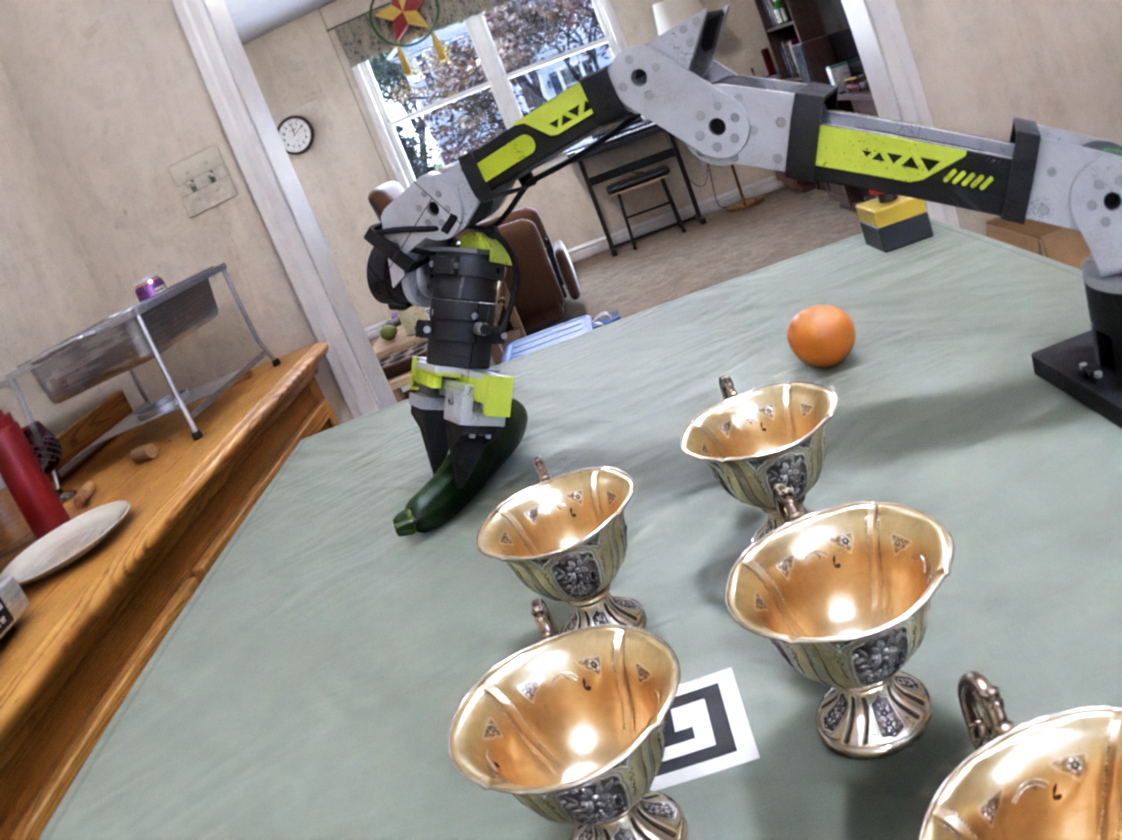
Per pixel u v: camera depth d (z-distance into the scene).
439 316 0.732
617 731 0.360
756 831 0.334
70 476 1.388
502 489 0.775
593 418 0.854
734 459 0.460
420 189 0.686
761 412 0.532
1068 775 0.218
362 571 0.723
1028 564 0.412
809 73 4.492
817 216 4.893
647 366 0.939
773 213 5.411
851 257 1.036
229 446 1.131
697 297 1.124
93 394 1.599
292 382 1.410
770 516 0.513
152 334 1.227
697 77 0.547
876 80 1.631
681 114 0.564
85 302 1.660
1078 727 0.218
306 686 0.578
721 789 0.363
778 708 0.397
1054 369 0.553
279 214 1.657
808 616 0.375
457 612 0.600
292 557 0.813
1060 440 0.500
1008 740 0.225
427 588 0.651
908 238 0.993
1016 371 0.605
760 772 0.364
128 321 1.193
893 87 1.570
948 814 0.213
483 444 0.734
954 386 0.624
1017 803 0.221
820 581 0.377
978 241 0.914
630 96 0.574
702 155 0.577
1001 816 0.219
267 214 1.652
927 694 0.357
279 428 1.395
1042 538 0.426
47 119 1.584
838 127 0.523
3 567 0.988
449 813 0.412
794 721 0.385
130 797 0.517
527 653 0.368
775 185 6.158
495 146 0.639
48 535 0.973
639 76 0.619
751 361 0.836
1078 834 0.218
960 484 0.505
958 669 0.370
